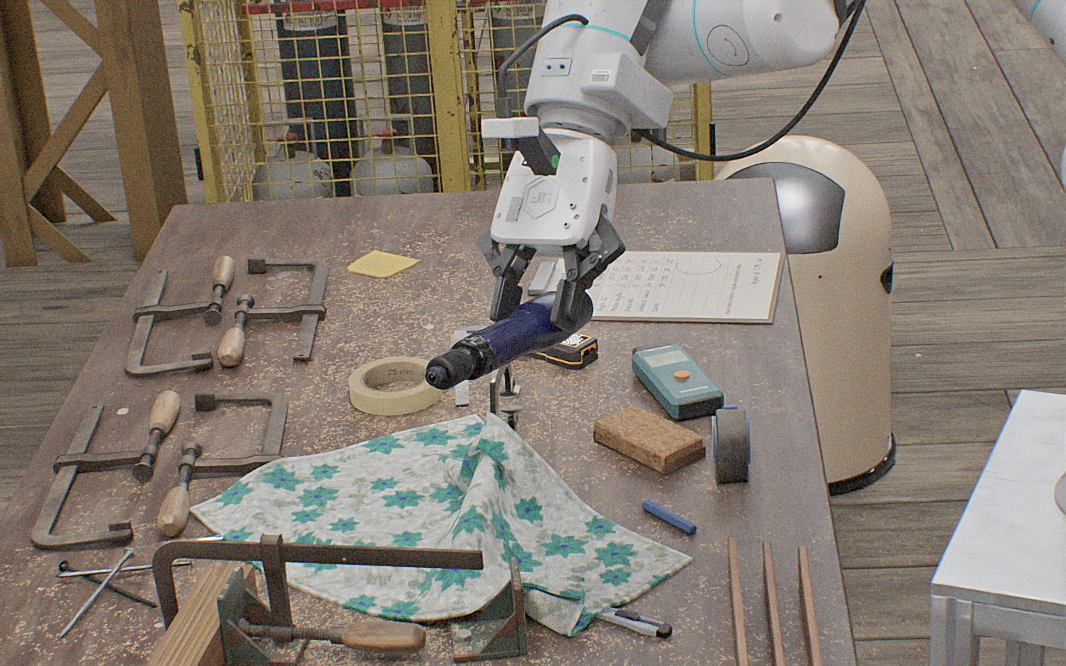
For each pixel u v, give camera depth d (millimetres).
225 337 2561
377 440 2333
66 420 2442
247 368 2540
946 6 6563
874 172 5267
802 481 2190
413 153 4942
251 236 2942
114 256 5092
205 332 2647
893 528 3659
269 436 2347
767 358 2467
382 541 2127
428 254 2836
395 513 2179
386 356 2545
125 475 2305
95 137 5944
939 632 1978
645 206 2946
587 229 1760
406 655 1939
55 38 6922
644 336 2547
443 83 4673
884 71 6007
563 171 1783
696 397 2330
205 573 2013
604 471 2239
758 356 2474
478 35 6618
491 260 1821
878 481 3815
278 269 2823
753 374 2431
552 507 2133
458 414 2387
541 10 5007
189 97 6228
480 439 2133
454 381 1636
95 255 5106
